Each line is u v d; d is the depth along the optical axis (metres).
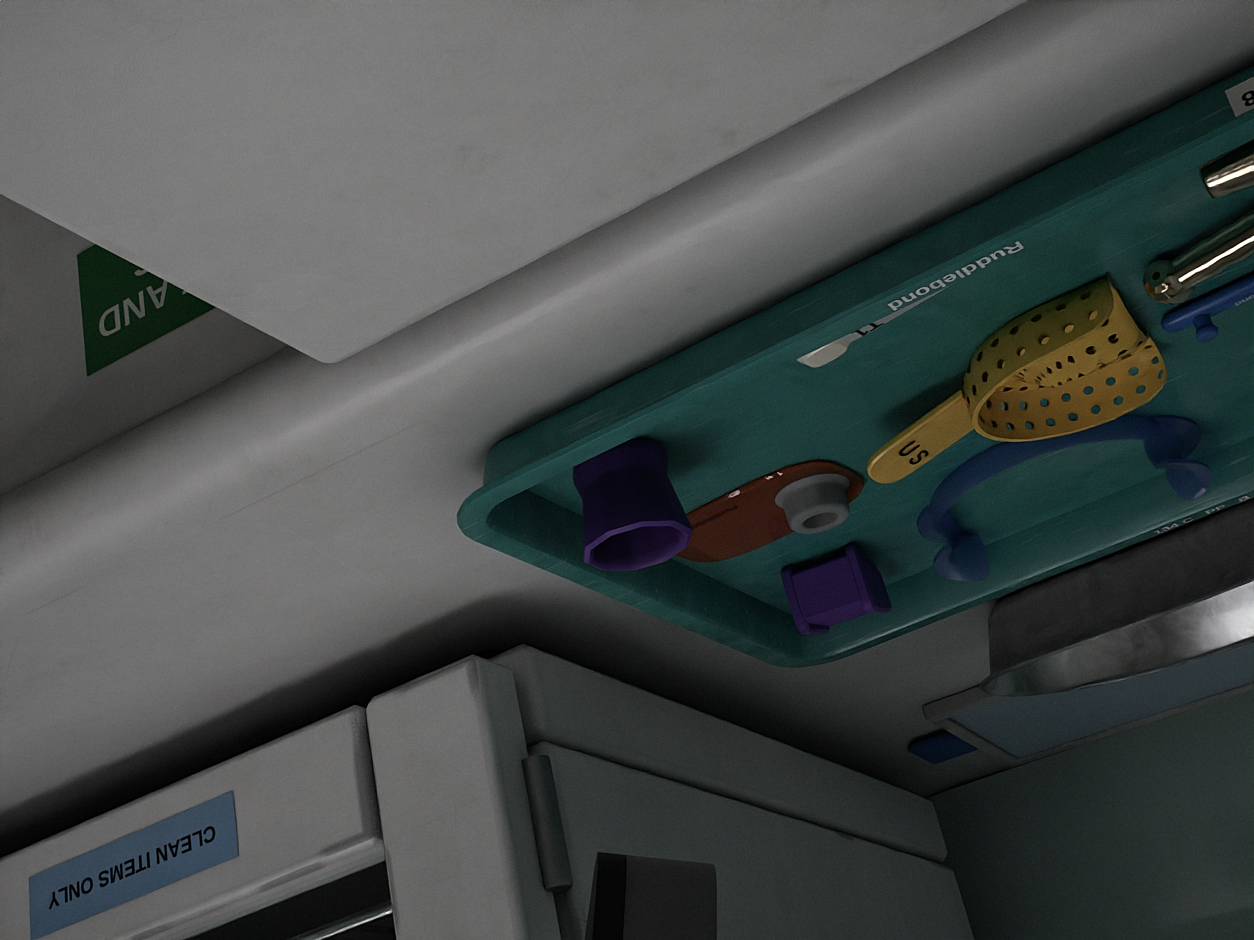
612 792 0.644
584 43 0.376
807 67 0.399
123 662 0.611
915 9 0.390
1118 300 0.514
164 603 0.577
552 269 0.469
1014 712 0.876
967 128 0.434
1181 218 0.487
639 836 0.649
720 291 0.477
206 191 0.394
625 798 0.651
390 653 0.656
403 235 0.424
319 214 0.410
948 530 0.653
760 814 0.752
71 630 0.580
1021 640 0.719
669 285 0.468
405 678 0.681
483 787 0.589
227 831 0.638
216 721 0.679
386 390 0.493
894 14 0.389
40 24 0.340
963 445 0.589
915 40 0.399
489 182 0.412
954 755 0.924
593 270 0.465
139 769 0.707
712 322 0.490
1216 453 0.635
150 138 0.375
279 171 0.393
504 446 0.520
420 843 0.595
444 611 0.631
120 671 0.618
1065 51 0.419
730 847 0.713
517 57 0.376
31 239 0.613
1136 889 0.940
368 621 0.625
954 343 0.523
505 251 0.438
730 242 0.457
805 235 0.461
